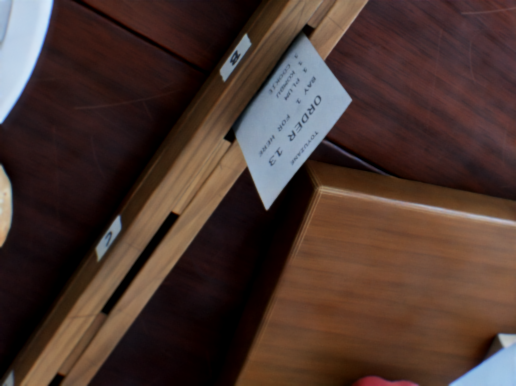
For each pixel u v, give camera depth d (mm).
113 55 553
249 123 548
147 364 656
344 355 652
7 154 559
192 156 556
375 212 607
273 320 620
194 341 659
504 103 650
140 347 648
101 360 599
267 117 534
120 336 595
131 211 572
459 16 610
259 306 628
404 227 619
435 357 679
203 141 554
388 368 670
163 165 565
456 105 639
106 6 539
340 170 621
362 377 666
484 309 672
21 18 324
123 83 562
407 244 626
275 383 645
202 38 565
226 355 664
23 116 552
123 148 580
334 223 601
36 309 611
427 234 627
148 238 570
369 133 628
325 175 605
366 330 648
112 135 574
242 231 631
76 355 593
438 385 692
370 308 640
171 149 567
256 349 627
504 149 667
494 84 641
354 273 623
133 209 571
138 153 585
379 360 664
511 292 673
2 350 617
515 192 686
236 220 626
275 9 542
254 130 539
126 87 564
